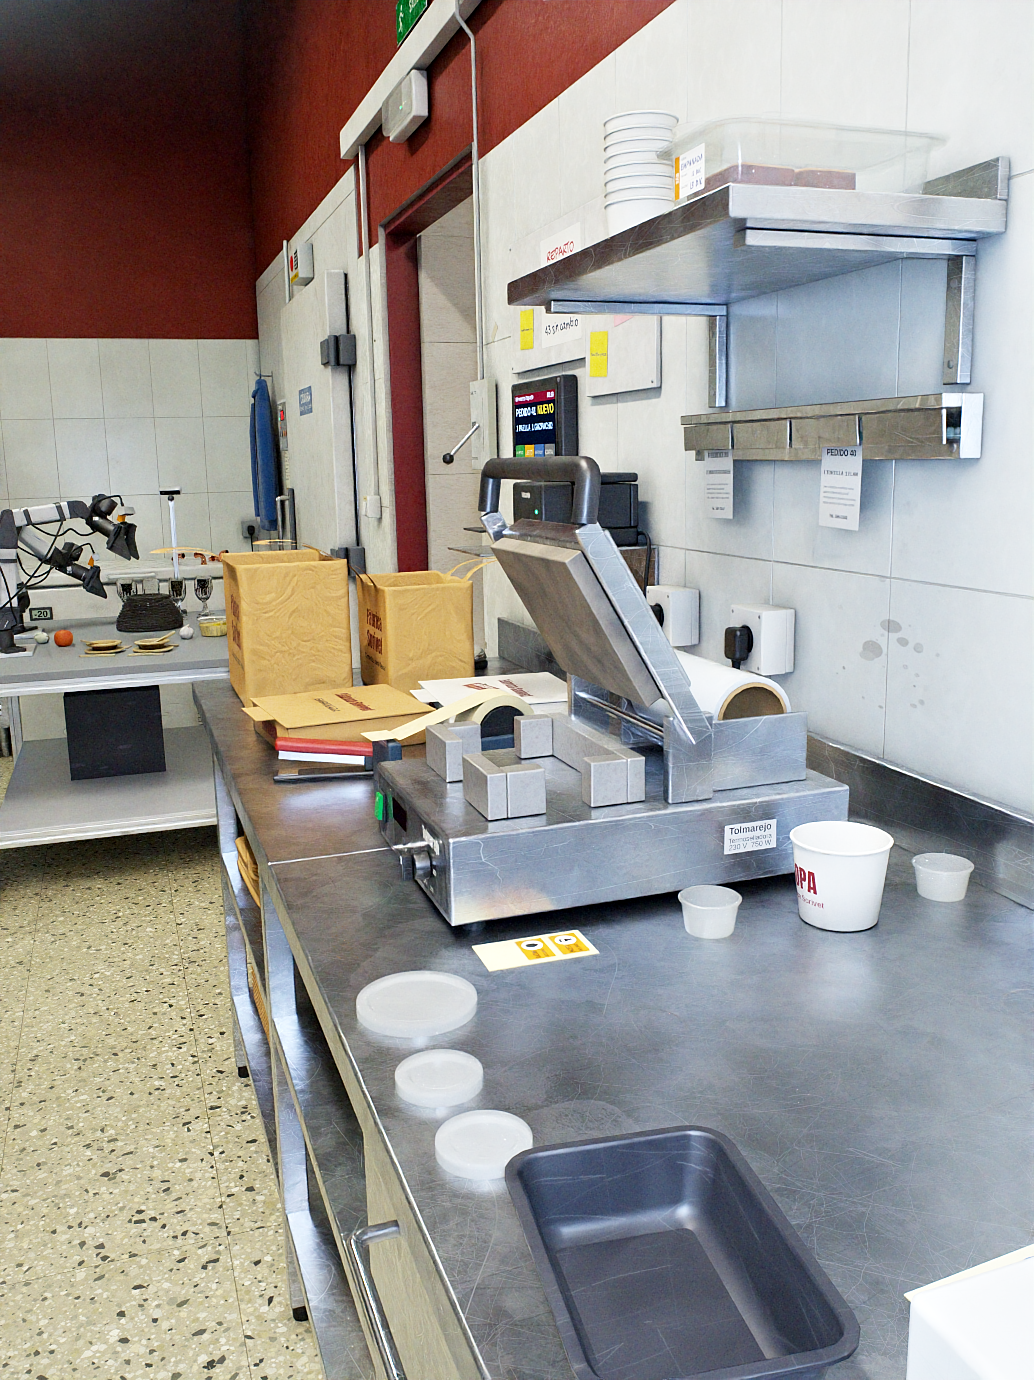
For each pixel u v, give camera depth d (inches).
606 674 47.39
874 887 42.18
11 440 229.78
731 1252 25.04
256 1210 82.63
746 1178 25.00
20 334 227.31
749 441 58.75
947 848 48.30
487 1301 24.21
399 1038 35.42
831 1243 25.73
